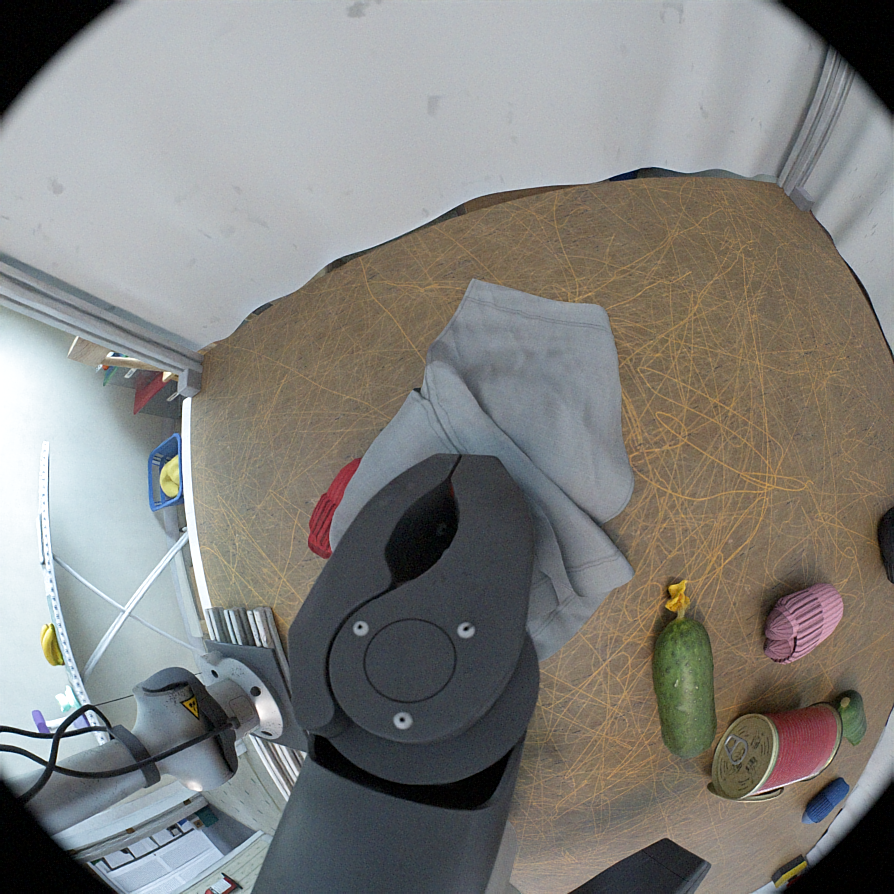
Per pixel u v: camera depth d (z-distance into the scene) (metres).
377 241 0.307
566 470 0.180
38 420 0.629
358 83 0.129
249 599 0.290
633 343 0.227
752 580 0.170
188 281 0.257
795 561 0.157
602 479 0.176
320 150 0.181
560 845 0.150
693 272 0.218
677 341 0.217
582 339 0.222
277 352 0.325
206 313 0.308
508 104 0.171
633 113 0.165
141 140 0.085
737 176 0.540
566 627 0.201
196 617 1.148
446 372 0.197
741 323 0.199
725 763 0.114
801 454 0.168
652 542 0.203
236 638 0.269
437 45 0.109
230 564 0.303
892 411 0.114
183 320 0.301
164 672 0.165
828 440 0.157
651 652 0.187
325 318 0.313
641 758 0.163
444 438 0.194
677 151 0.202
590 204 0.254
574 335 0.227
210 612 0.281
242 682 0.228
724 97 0.101
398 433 0.203
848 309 0.147
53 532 0.632
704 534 0.191
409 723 0.053
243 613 0.283
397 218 0.283
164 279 0.232
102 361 0.383
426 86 0.149
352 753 0.055
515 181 0.267
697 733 0.122
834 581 0.132
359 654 0.069
